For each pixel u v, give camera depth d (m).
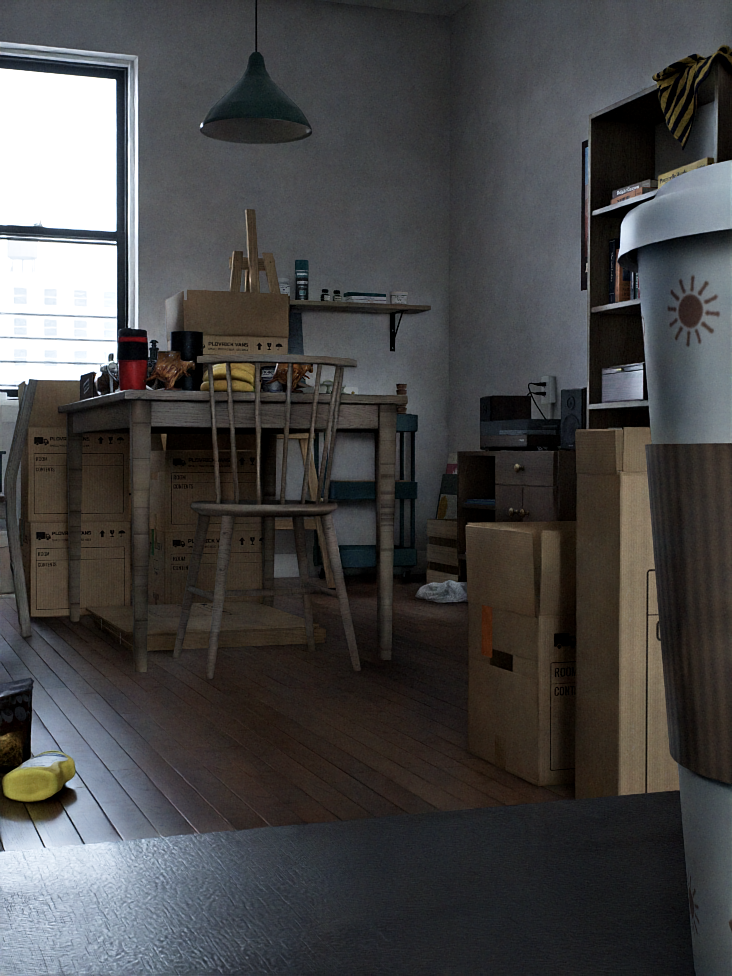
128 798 2.350
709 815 0.271
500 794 2.385
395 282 6.815
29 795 2.317
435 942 0.310
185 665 3.841
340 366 3.779
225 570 3.656
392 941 0.310
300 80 6.629
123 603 5.079
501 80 6.341
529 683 2.472
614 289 4.934
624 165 5.022
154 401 3.723
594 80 5.542
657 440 0.280
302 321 6.657
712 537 0.261
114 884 0.351
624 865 0.369
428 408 6.888
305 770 2.563
